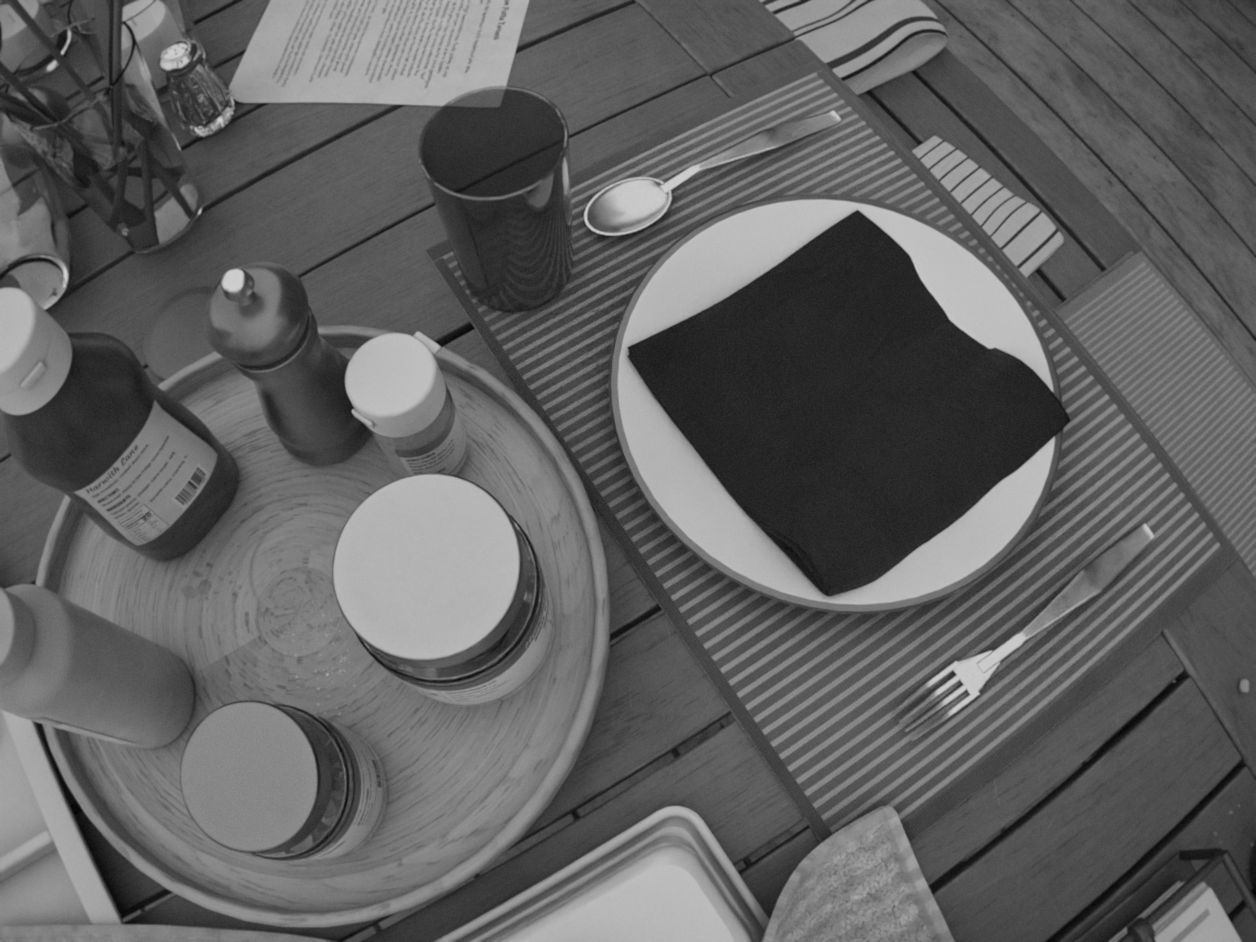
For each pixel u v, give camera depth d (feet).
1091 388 1.766
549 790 1.371
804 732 1.536
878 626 1.601
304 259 1.896
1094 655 1.571
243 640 1.502
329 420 1.505
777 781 1.515
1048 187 3.123
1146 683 1.558
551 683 1.478
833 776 1.508
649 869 1.290
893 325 1.785
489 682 1.297
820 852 1.405
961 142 3.194
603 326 1.818
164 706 1.346
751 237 1.830
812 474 1.675
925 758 1.515
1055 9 5.516
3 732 1.513
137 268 1.901
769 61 2.088
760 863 1.467
